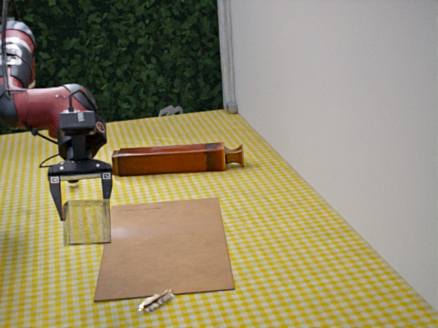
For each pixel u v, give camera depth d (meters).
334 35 1.662
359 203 1.643
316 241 1.647
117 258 1.614
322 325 1.315
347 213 1.726
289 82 2.048
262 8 2.224
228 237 1.694
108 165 1.391
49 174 1.366
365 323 1.313
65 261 1.624
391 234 1.490
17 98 1.453
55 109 1.457
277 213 1.812
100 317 1.386
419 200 1.346
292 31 1.962
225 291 1.453
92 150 1.434
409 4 1.286
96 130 1.397
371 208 1.577
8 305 1.450
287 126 2.123
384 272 1.490
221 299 1.424
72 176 1.375
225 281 1.485
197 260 1.582
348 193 1.703
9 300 1.469
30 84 1.854
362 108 1.555
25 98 1.453
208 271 1.530
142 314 1.388
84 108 1.457
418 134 1.316
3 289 1.515
